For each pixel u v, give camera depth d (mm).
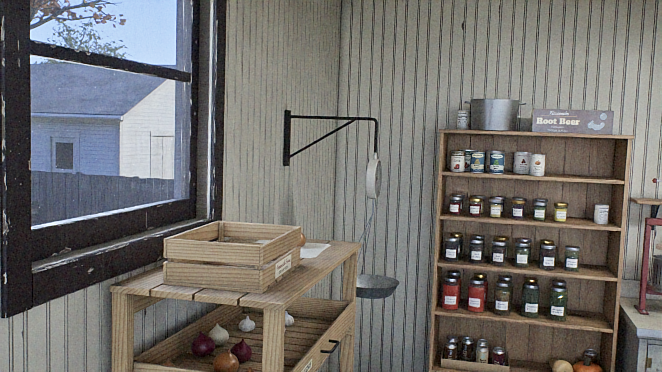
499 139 3675
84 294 1565
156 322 1914
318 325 2303
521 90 3645
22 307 1337
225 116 2315
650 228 3229
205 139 2214
